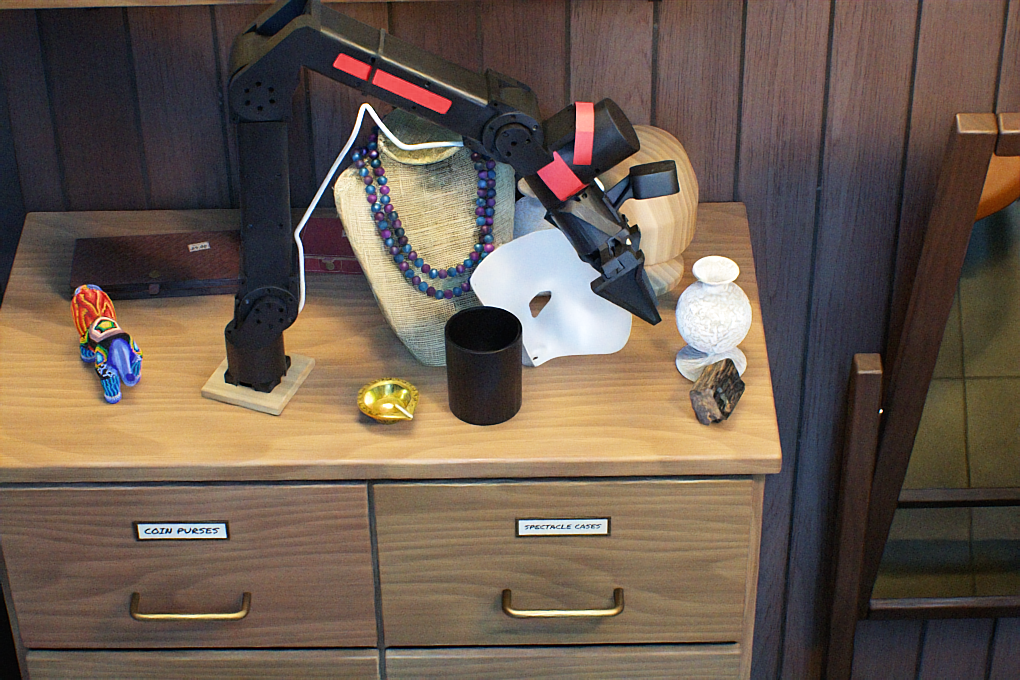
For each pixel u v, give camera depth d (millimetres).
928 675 3216
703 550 2455
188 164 2691
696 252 2641
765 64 2611
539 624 2521
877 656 3191
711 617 2516
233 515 2422
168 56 2602
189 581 2481
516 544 2449
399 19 2574
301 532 2437
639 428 2398
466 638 2534
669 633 2531
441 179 2428
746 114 2652
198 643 2538
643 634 2532
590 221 2314
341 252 2609
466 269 2467
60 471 2369
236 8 2564
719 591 2492
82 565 2466
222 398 2436
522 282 2480
